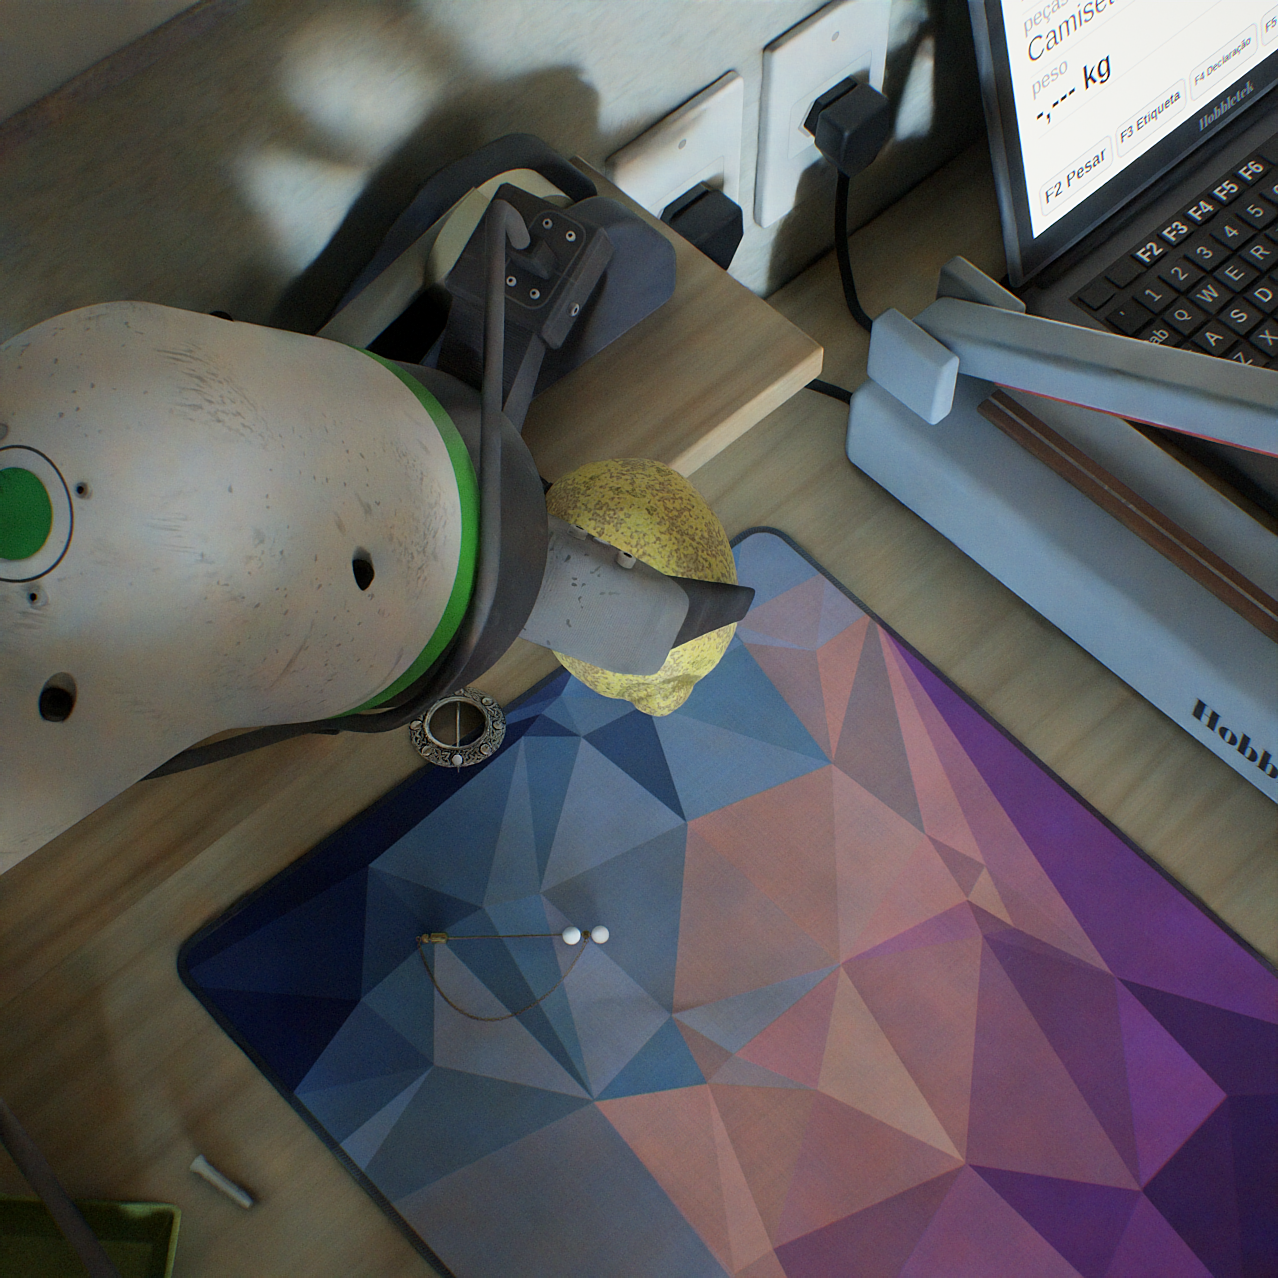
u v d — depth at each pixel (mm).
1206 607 1197
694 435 1071
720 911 1176
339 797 1208
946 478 1243
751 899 1179
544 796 1207
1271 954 1167
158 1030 1145
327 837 1195
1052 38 1270
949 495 1249
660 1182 1107
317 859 1189
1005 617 1264
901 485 1277
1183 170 1386
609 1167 1110
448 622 700
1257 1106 1127
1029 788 1211
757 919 1174
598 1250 1090
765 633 1257
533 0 1069
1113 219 1366
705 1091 1129
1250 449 1117
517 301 759
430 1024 1145
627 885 1183
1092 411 1257
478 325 766
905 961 1163
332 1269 1087
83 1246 603
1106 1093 1130
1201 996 1155
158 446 582
